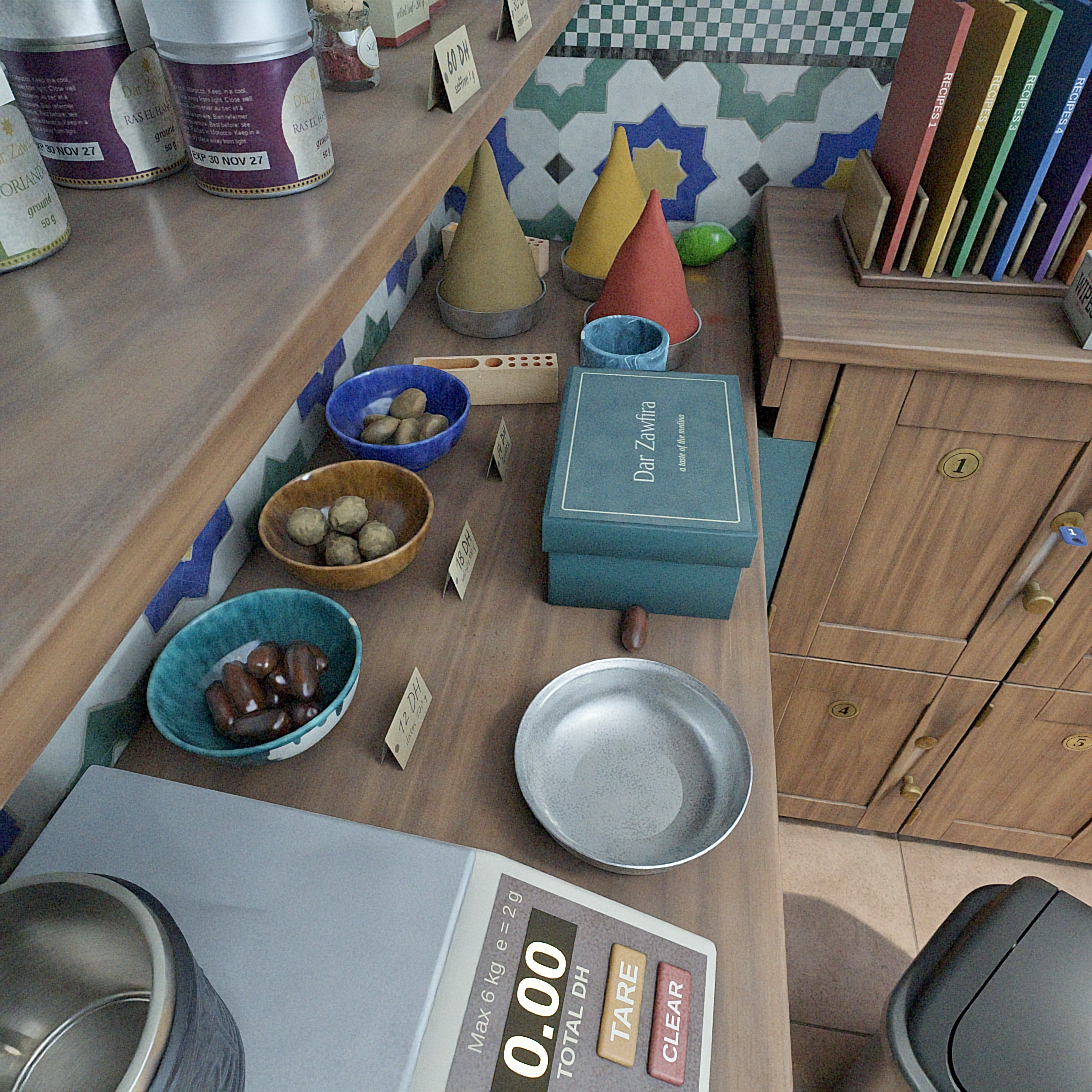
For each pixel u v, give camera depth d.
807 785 1.267
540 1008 0.336
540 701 0.482
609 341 0.751
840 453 0.811
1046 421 0.747
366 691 0.540
